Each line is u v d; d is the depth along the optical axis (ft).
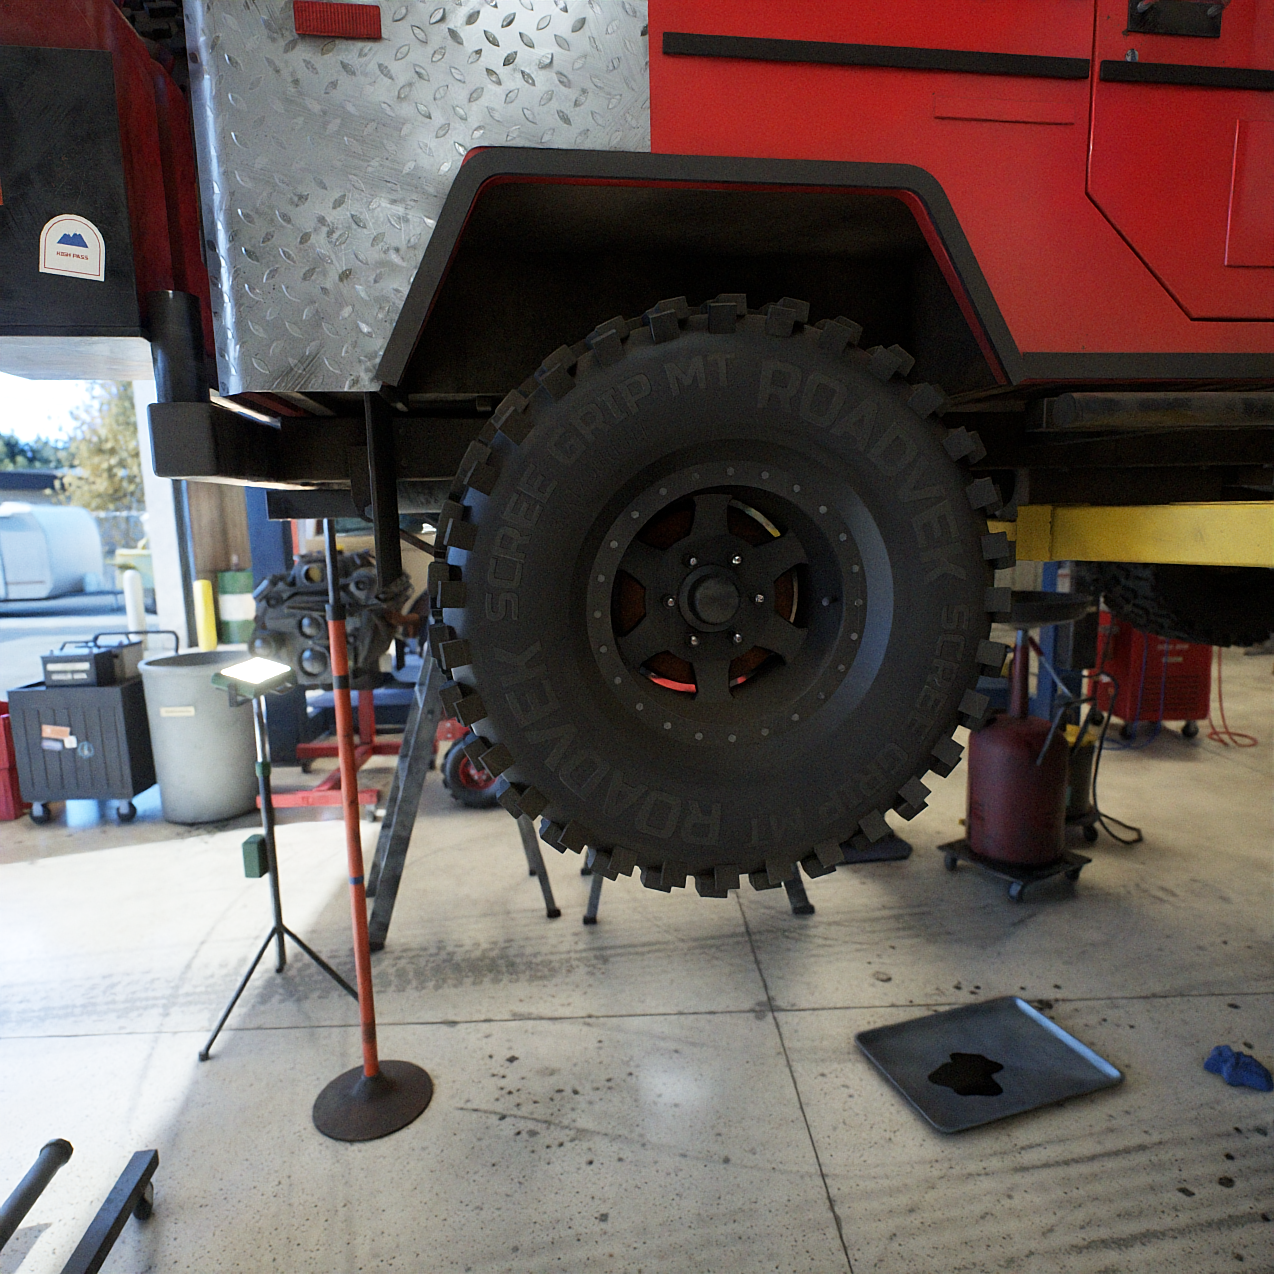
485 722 3.700
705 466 3.796
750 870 4.038
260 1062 7.962
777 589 4.356
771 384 3.638
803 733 4.033
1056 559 4.749
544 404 3.542
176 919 10.821
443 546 3.831
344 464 4.911
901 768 4.016
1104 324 4.106
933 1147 6.727
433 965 9.586
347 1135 6.959
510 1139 6.918
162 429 3.614
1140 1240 5.846
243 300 3.480
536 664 3.662
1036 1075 7.514
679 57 3.622
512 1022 8.490
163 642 32.648
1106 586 10.403
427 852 12.751
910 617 3.932
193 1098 7.492
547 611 3.651
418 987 9.151
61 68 3.423
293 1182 6.526
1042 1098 7.226
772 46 3.654
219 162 3.430
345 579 13.738
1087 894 10.919
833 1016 8.464
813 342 3.674
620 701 3.896
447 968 9.516
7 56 3.387
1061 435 5.189
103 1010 8.862
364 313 3.560
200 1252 5.926
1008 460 5.565
